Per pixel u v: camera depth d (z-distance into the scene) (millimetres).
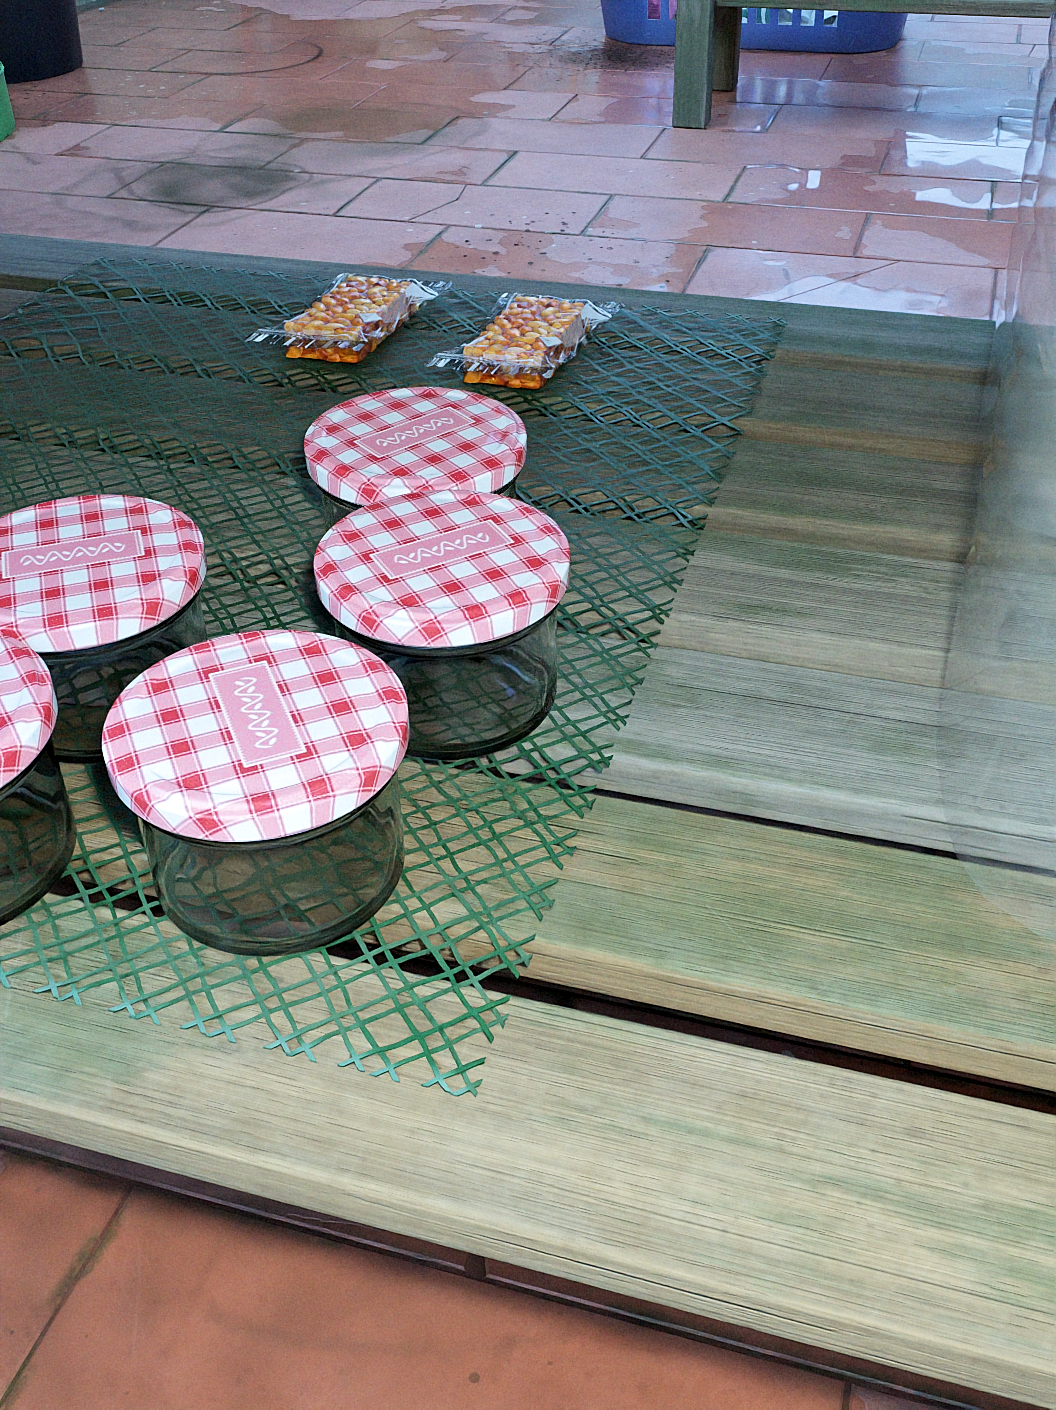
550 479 644
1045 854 452
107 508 491
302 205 1587
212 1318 518
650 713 500
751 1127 358
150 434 692
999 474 639
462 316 805
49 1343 512
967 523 604
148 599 447
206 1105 368
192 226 1536
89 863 442
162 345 781
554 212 1549
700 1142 355
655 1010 634
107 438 688
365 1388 496
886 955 405
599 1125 360
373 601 440
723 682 514
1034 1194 341
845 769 472
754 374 733
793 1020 399
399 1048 381
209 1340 512
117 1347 510
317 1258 537
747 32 2144
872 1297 321
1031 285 1341
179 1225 550
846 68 2053
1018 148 1707
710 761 477
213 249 1474
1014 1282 323
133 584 452
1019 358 742
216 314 813
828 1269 327
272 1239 544
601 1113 363
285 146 1786
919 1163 349
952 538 596
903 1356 320
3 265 893
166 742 384
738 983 398
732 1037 619
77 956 411
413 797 466
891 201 1554
